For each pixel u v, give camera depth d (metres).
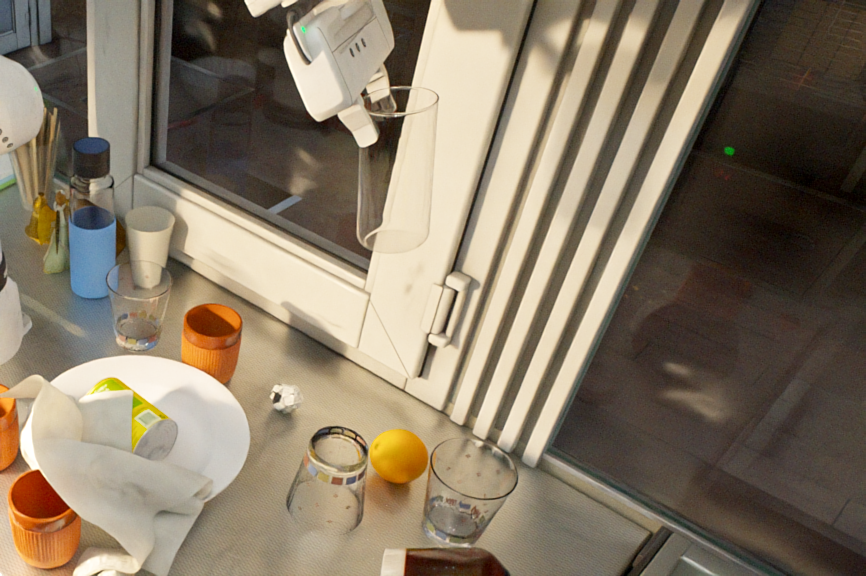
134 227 1.396
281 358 1.283
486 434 1.153
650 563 0.933
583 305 0.994
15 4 4.902
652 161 0.873
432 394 1.195
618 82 0.847
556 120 0.907
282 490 1.101
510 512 1.074
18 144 1.111
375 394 1.227
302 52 0.741
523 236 0.991
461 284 1.059
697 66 0.794
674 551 0.944
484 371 1.122
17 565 1.019
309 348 1.299
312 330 1.304
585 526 1.059
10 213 1.571
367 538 1.046
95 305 1.376
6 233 1.524
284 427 1.181
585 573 1.009
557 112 0.918
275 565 1.018
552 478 1.114
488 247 1.033
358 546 1.038
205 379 1.190
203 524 1.062
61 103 4.583
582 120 0.904
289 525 1.061
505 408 1.134
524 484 1.107
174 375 1.203
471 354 1.134
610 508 1.086
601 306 0.960
